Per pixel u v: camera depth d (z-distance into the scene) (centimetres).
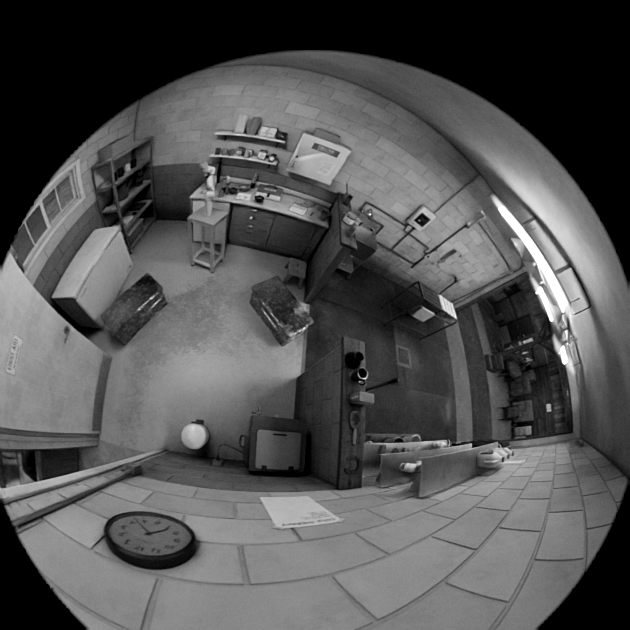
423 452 148.8
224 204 179.4
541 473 70.4
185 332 213.8
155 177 127.2
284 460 153.1
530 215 60.3
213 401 213.8
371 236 271.5
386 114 68.2
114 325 147.6
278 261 287.0
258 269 270.2
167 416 188.7
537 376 551.1
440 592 21.2
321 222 220.1
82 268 92.4
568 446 102.8
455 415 389.7
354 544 51.5
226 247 256.6
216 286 239.9
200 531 47.8
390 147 119.3
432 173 138.9
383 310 353.6
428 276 351.5
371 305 343.1
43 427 50.6
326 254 224.5
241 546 45.7
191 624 11.7
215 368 221.7
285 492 110.2
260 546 47.2
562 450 100.1
